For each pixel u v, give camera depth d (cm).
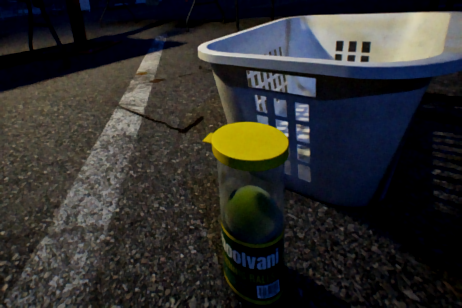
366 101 37.5
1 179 64.5
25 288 39.8
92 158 69.4
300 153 62.6
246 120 52.2
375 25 78.1
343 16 83.1
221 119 83.3
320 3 470.6
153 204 52.1
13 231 49.2
